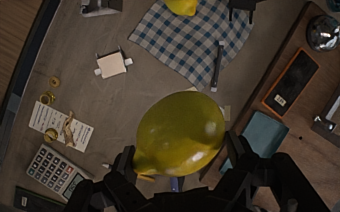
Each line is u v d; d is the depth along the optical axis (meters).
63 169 0.561
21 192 0.580
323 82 0.525
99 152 0.570
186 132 0.162
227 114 0.563
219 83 0.541
